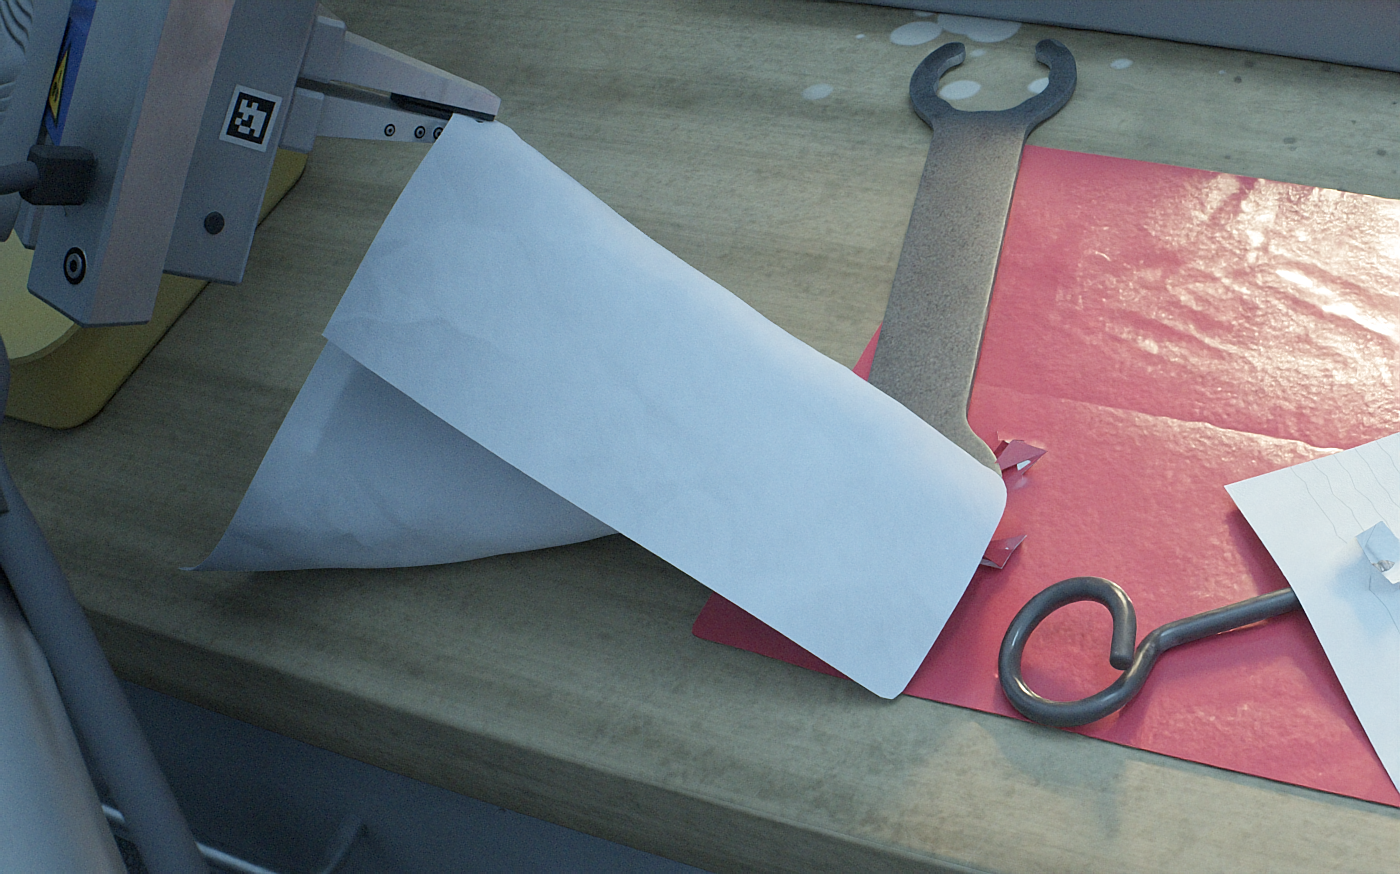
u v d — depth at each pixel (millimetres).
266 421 741
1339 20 833
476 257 615
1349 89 841
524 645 657
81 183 434
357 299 607
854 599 623
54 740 203
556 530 663
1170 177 803
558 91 879
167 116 443
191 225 542
